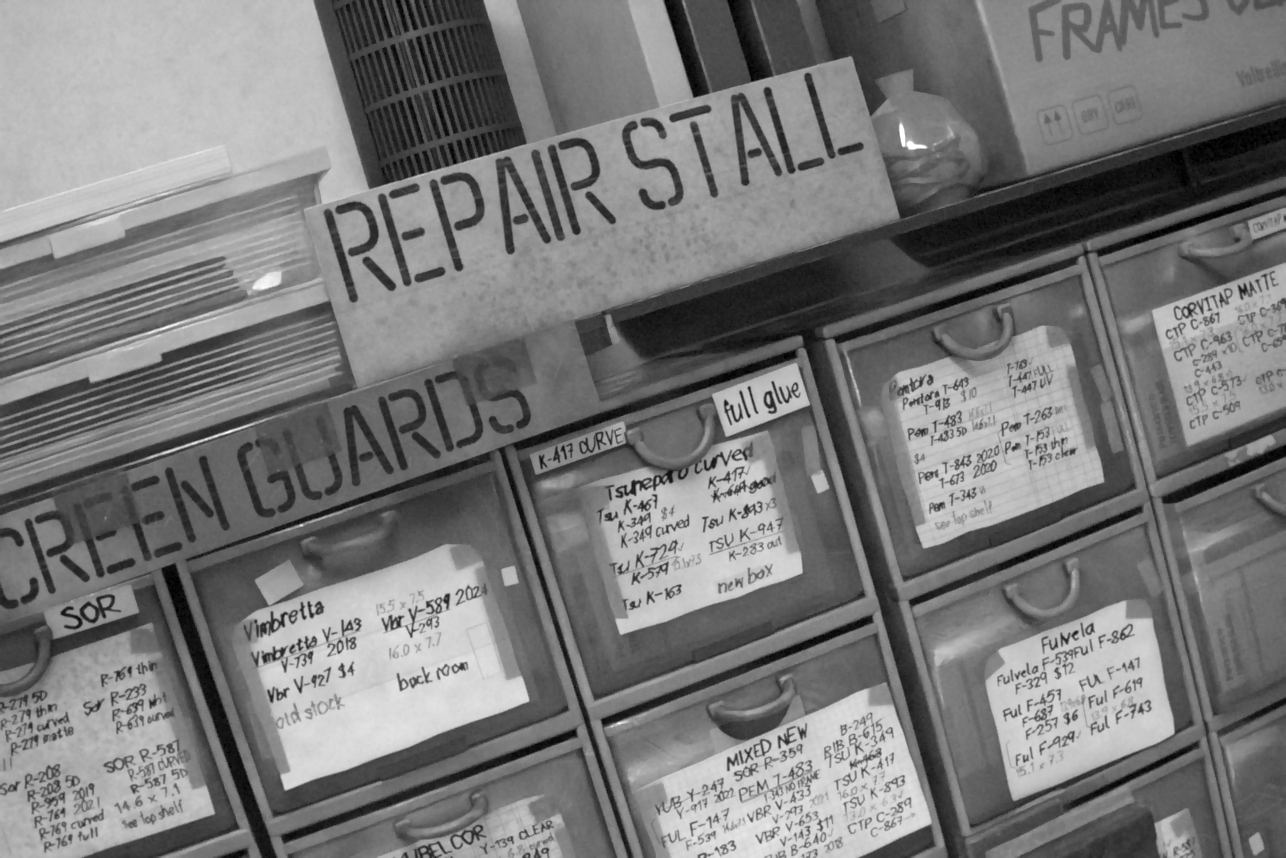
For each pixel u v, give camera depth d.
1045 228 1.352
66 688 0.898
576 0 1.070
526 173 0.926
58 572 0.848
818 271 1.295
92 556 0.853
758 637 1.012
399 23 1.023
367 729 0.941
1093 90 1.056
